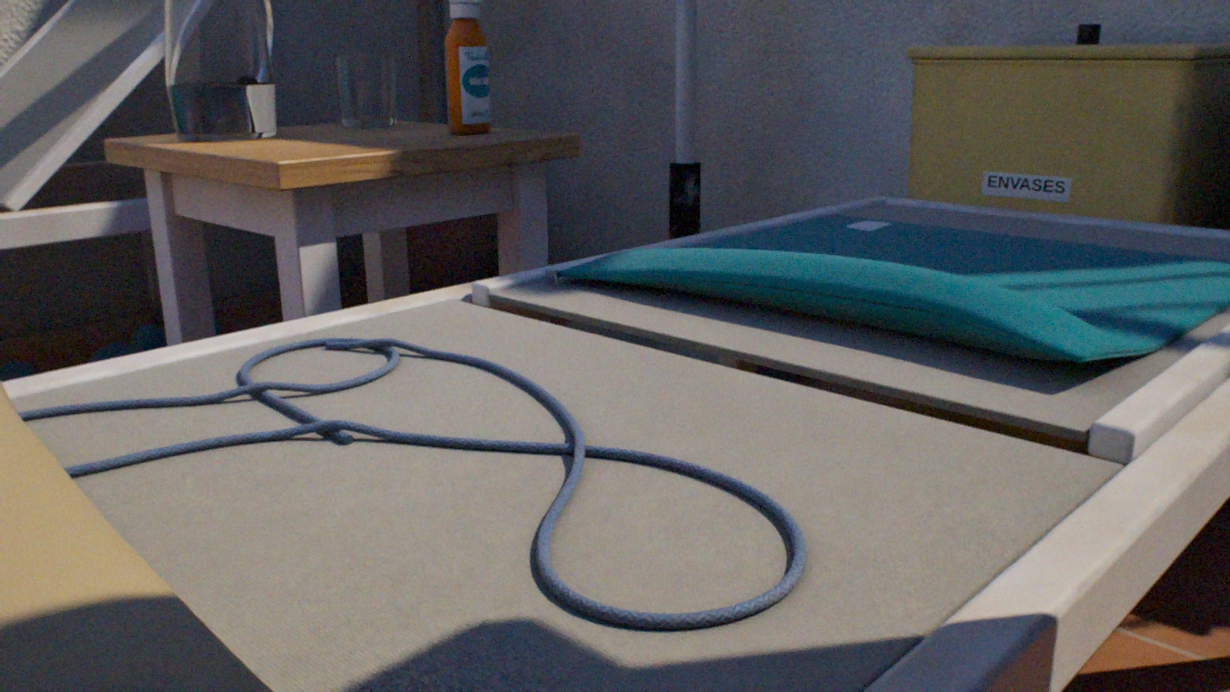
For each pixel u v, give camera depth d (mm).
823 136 1883
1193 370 626
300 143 1144
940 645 359
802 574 416
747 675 349
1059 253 982
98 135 2014
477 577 416
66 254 2011
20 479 283
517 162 1176
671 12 2060
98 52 1577
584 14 2220
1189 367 632
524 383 643
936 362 667
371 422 589
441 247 2162
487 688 344
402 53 2482
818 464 524
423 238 2147
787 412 599
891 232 1099
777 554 432
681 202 1697
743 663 356
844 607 391
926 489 494
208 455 543
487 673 352
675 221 1711
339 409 610
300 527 460
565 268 932
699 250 827
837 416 591
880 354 685
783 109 1930
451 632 377
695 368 682
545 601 397
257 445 556
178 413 606
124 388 652
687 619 375
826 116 1871
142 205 1439
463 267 2206
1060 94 1239
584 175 2321
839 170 1876
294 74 2289
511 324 794
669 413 599
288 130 1328
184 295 1254
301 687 345
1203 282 852
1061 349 611
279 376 673
